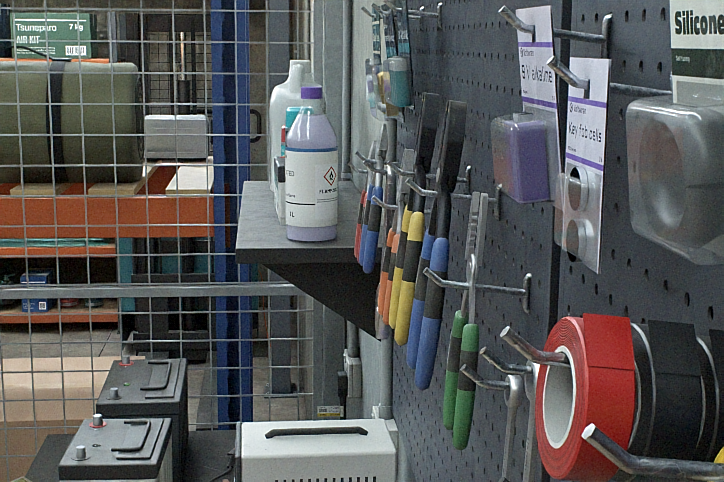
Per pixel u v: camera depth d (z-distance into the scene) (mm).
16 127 2795
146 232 2842
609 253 570
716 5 340
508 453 603
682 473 287
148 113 5795
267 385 5637
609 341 369
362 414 2250
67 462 1854
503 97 817
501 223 827
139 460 1866
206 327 6622
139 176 2991
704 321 448
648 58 510
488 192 874
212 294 2656
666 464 287
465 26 966
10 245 6561
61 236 2823
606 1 571
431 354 810
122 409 2165
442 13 1088
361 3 2192
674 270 480
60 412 2997
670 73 472
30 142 2813
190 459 2388
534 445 549
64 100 2811
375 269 1756
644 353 375
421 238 926
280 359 5499
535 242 724
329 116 2584
